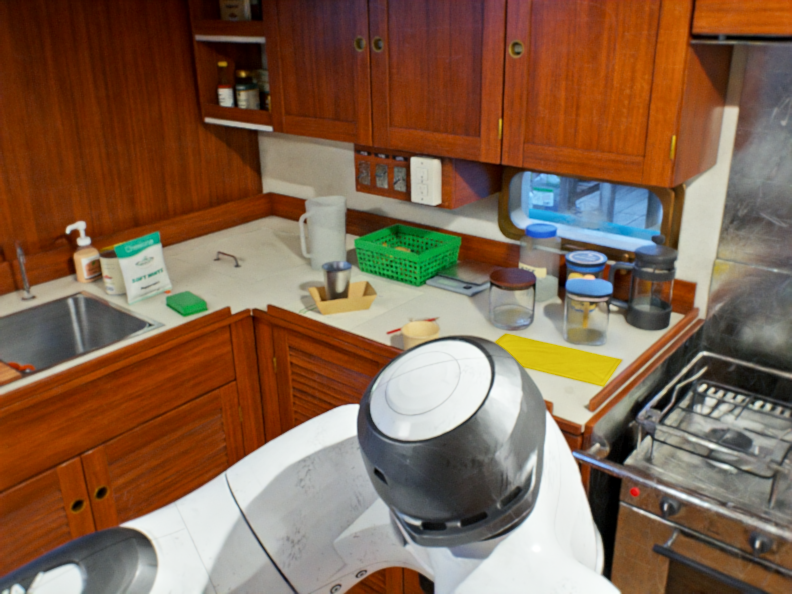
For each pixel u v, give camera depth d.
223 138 2.587
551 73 1.598
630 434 1.572
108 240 2.280
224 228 2.613
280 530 0.443
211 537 0.442
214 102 2.449
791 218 1.639
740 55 1.609
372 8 1.842
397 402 0.383
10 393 1.503
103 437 1.709
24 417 1.551
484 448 0.359
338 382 1.843
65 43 2.099
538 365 1.616
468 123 1.772
